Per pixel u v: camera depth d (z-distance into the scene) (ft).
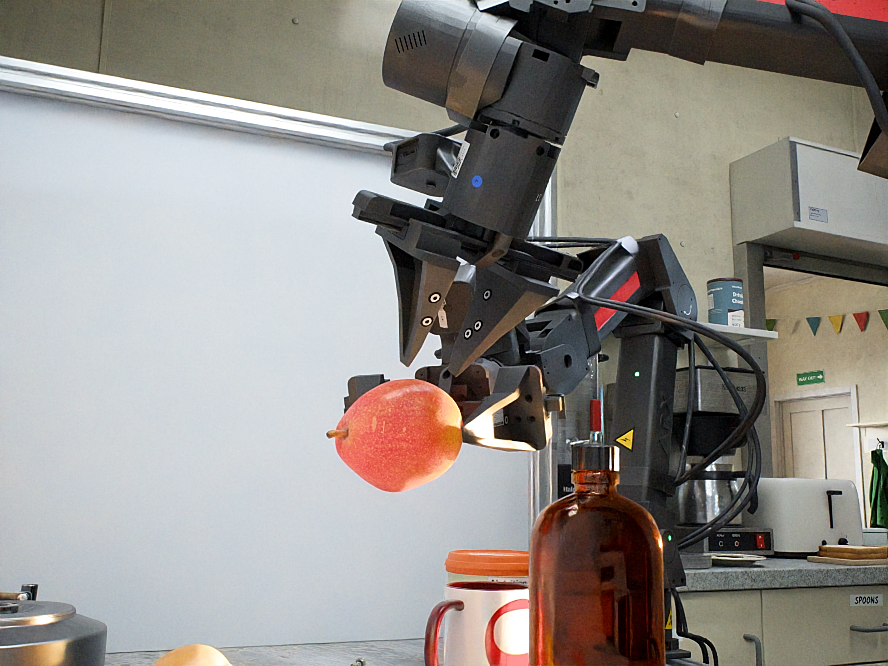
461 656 2.537
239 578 3.373
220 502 3.390
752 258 8.719
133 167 3.459
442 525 3.723
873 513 25.035
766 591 5.872
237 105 3.560
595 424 6.127
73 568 3.159
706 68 9.112
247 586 3.380
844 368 27.096
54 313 3.266
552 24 1.724
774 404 29.476
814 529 6.925
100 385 3.289
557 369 2.522
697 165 8.853
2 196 3.260
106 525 3.222
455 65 1.645
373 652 3.282
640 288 3.042
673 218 8.612
